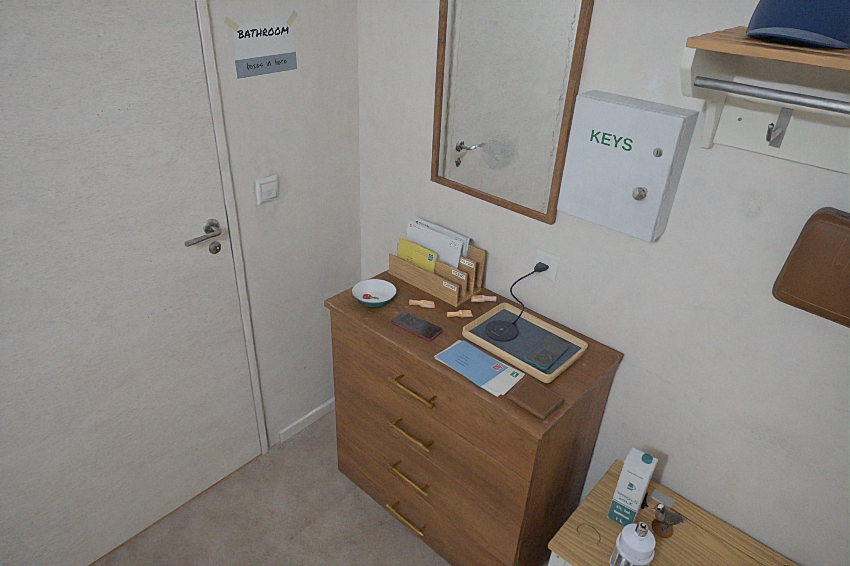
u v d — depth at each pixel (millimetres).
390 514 2111
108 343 1642
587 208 1456
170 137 1552
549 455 1492
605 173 1389
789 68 1143
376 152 2047
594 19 1365
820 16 922
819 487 1405
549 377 1486
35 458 1608
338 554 1966
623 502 1537
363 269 2354
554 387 1489
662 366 1578
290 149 1874
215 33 1548
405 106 1874
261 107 1736
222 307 1896
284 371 2250
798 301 1180
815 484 1409
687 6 1224
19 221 1357
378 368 1741
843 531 1404
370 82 1942
